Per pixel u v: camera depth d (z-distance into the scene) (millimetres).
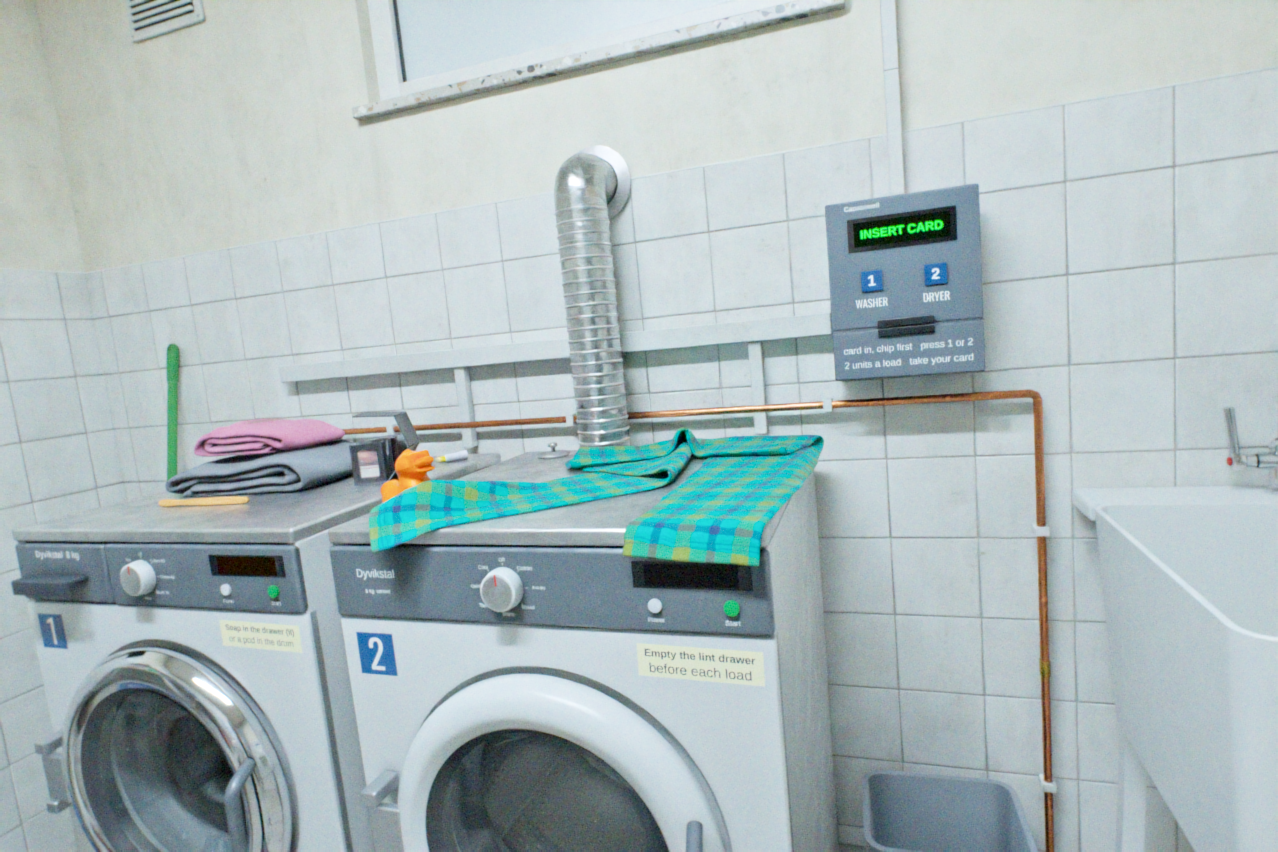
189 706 1002
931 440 1271
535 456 1392
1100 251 1148
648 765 784
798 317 1279
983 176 1186
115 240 1844
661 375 1415
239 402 1779
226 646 1029
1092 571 1219
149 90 1737
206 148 1706
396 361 1569
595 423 1317
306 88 1592
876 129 1234
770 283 1322
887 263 1154
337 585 941
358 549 921
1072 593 1234
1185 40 1080
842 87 1242
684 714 809
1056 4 1126
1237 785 687
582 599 825
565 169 1282
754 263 1326
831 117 1254
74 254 1872
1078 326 1173
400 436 1372
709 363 1381
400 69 1572
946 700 1328
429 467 957
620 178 1368
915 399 1239
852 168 1249
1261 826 672
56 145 1844
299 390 1712
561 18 1451
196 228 1752
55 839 1755
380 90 1579
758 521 760
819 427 1331
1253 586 1032
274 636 995
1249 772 671
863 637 1361
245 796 992
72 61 1803
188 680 1010
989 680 1298
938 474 1276
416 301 1572
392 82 1566
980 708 1310
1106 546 1030
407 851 911
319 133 1598
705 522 774
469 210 1499
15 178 1751
